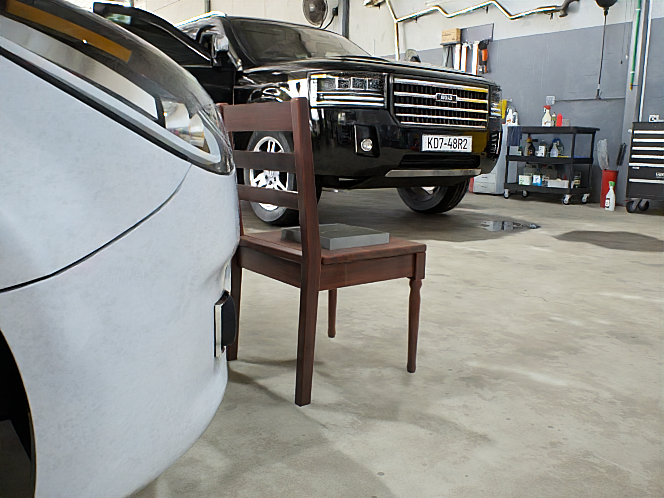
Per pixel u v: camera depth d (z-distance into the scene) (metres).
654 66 6.330
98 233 0.646
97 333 0.641
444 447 1.246
